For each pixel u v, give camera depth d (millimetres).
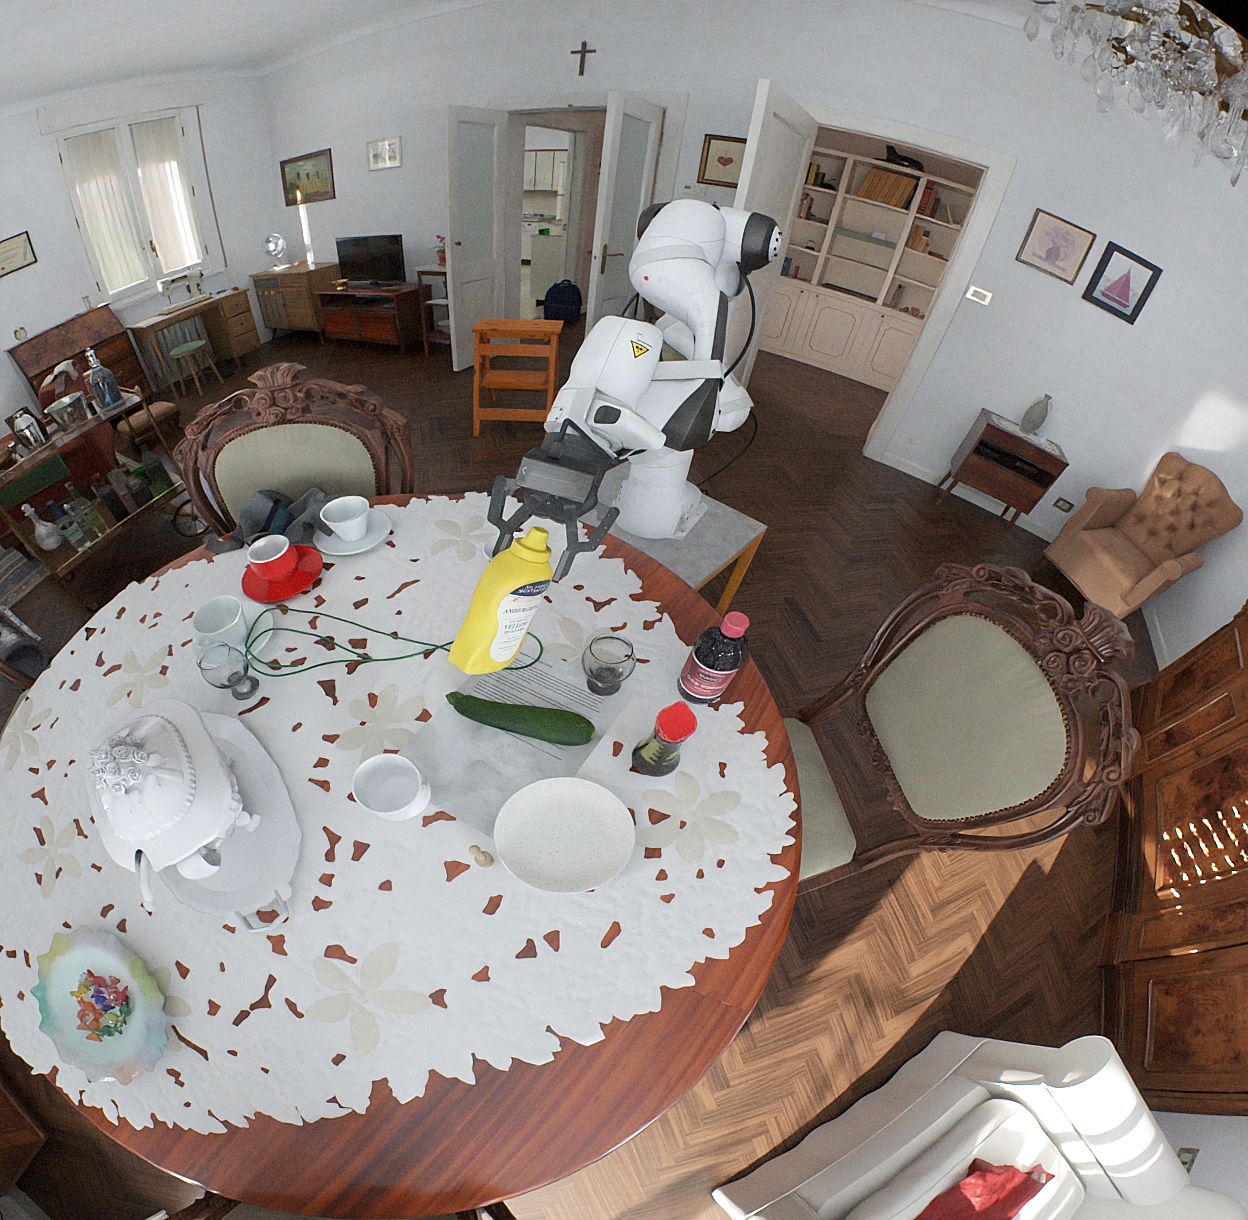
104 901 445
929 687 791
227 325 2944
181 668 694
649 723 704
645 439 478
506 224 2577
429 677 726
